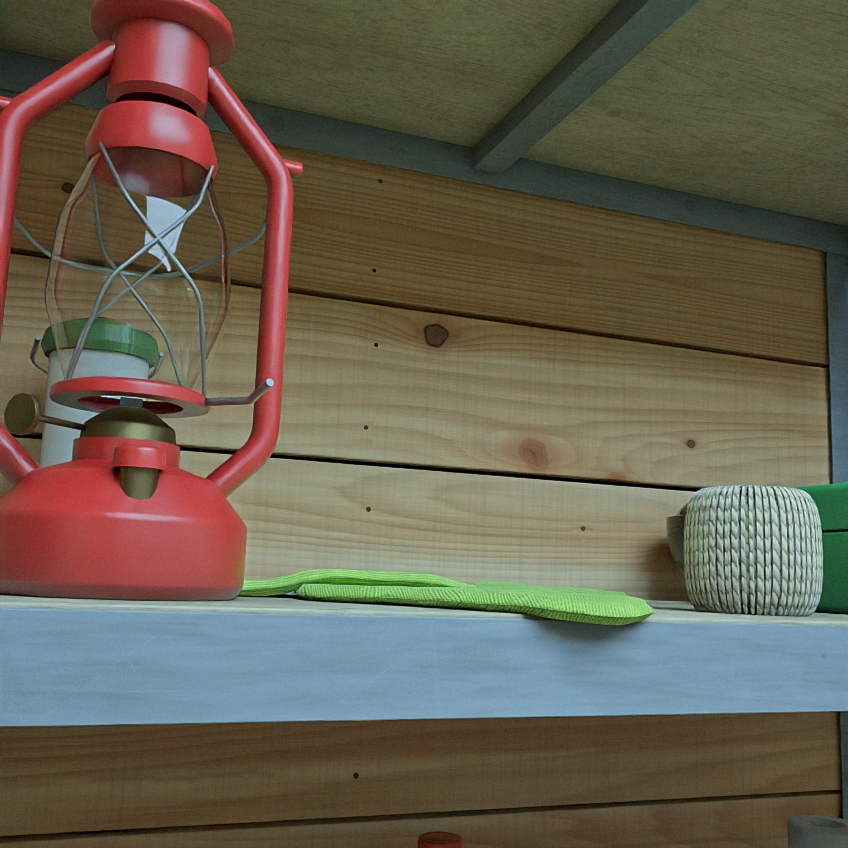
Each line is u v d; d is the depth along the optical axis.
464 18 0.687
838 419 1.014
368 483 0.824
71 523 0.380
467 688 0.384
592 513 0.899
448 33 0.707
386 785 0.792
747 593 0.515
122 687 0.337
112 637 0.338
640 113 0.816
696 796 0.897
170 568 0.390
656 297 0.959
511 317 0.895
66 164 0.767
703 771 0.903
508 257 0.903
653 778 0.883
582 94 0.747
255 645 0.356
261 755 0.760
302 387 0.814
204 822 0.737
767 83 0.760
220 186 0.811
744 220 1.001
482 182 0.893
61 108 0.771
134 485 0.392
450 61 0.745
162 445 0.430
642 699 0.412
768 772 0.930
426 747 0.809
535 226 0.919
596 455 0.909
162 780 0.731
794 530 0.516
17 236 0.746
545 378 0.900
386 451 0.833
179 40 0.454
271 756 0.762
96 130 0.441
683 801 0.899
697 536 0.538
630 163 0.914
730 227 0.993
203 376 0.437
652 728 0.890
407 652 0.377
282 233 0.481
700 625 0.428
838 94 0.773
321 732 0.779
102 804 0.713
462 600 0.417
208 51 0.472
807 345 1.021
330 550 0.804
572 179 0.930
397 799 0.794
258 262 0.814
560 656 0.401
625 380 0.932
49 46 0.745
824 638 0.452
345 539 0.810
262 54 0.745
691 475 0.945
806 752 0.949
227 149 0.817
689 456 0.947
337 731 0.784
